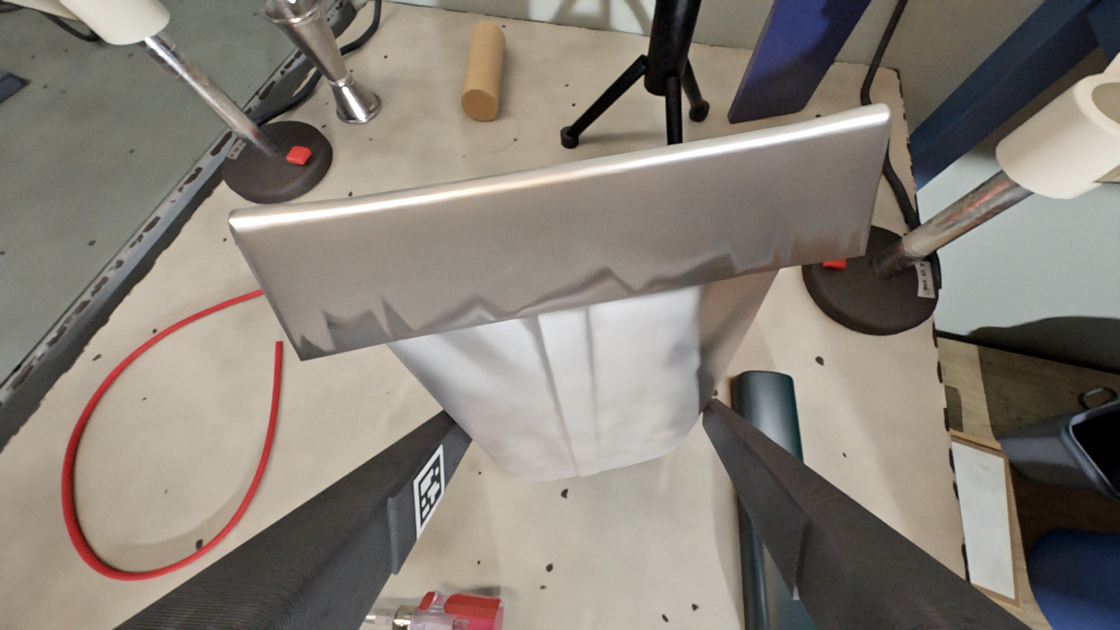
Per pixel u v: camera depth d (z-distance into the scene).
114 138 0.355
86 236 0.309
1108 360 0.742
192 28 0.425
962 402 0.717
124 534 0.220
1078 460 0.561
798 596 0.070
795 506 0.071
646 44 0.395
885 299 0.251
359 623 0.062
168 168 0.338
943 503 0.218
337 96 0.339
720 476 0.226
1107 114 0.153
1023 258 0.558
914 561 0.057
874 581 0.053
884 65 0.375
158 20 0.221
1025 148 0.157
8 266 0.299
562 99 0.364
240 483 0.230
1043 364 0.743
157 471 0.234
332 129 0.354
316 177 0.321
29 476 0.234
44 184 0.333
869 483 0.223
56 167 0.341
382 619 0.189
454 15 0.424
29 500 0.229
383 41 0.407
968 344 0.763
